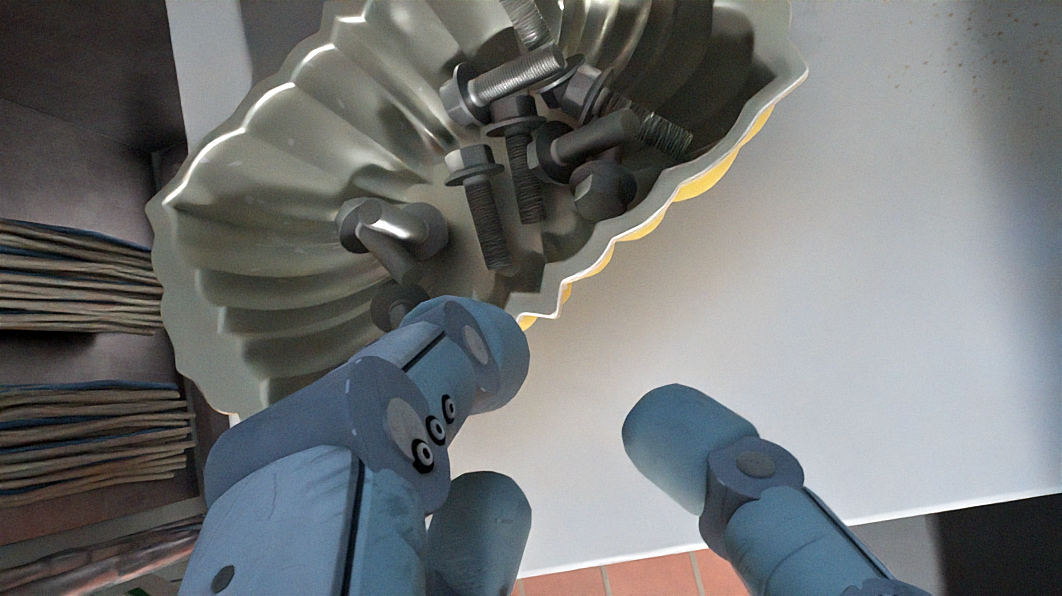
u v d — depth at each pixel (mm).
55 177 998
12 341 878
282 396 250
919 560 826
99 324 911
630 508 278
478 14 278
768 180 274
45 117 1008
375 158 304
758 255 273
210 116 353
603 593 1175
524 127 280
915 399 253
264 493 57
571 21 293
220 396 246
